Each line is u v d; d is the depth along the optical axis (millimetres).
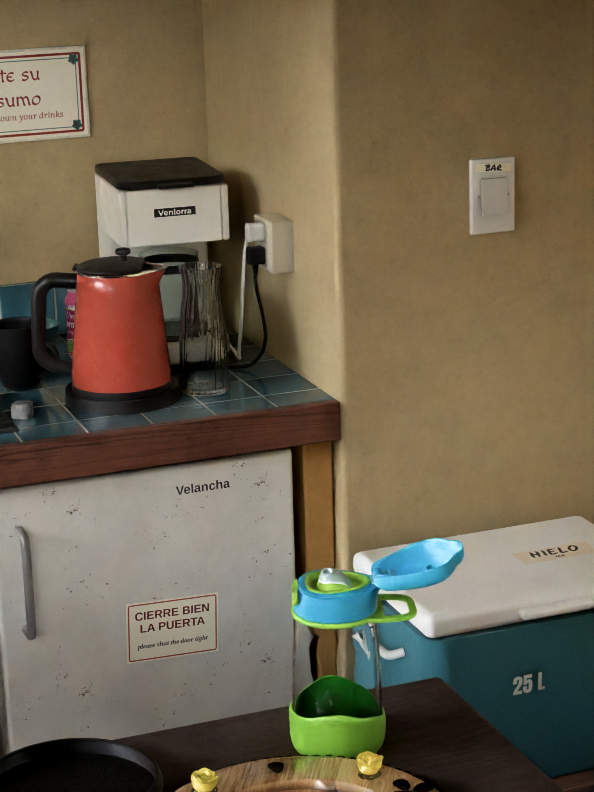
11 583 2766
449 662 2660
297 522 2963
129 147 3288
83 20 3201
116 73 3246
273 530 2901
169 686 2905
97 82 3238
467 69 2794
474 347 2921
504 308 2922
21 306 3277
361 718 1490
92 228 3302
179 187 2989
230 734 1559
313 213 2866
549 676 2732
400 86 2762
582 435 3035
